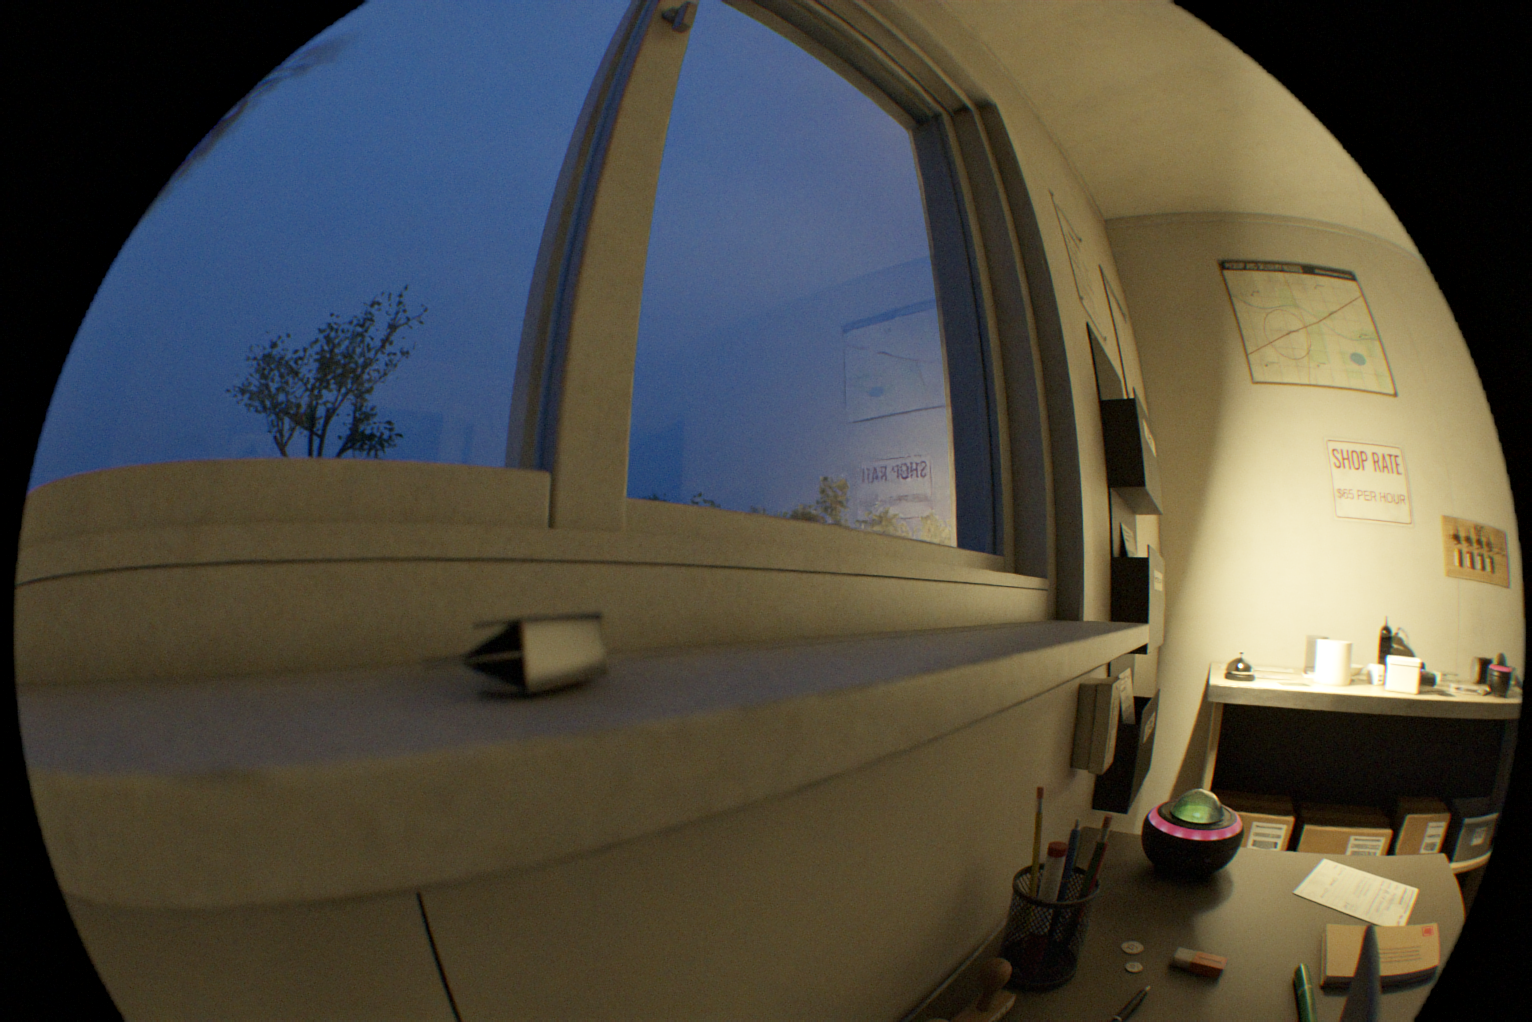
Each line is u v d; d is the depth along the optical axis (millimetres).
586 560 221
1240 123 496
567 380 212
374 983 127
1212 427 1237
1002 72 735
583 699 122
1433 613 683
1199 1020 277
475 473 189
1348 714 933
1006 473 631
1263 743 1150
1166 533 1392
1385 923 233
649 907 212
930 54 477
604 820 96
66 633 58
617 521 236
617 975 200
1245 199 839
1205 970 335
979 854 452
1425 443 620
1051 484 635
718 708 118
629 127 207
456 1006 149
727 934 244
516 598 201
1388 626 772
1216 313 1138
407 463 169
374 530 159
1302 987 232
